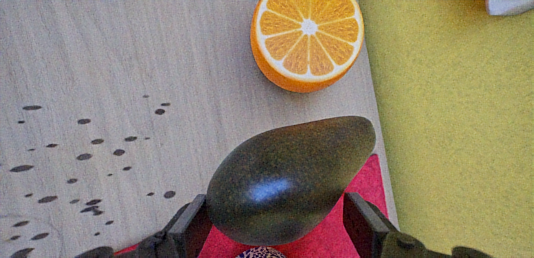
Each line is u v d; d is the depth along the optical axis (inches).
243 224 3.63
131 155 6.71
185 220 3.72
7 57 5.75
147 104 6.99
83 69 6.34
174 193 7.16
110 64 6.62
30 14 5.98
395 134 12.04
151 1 7.23
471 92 8.88
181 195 7.27
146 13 7.14
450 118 9.64
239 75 8.46
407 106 11.17
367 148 5.06
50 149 5.94
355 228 4.09
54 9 6.18
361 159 4.90
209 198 4.05
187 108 7.53
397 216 12.92
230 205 3.63
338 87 10.77
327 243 9.66
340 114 10.72
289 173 3.64
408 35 10.51
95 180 6.29
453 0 8.90
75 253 6.05
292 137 4.21
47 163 5.90
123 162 6.61
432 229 11.28
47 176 5.89
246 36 8.70
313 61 6.78
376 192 11.29
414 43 10.34
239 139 8.31
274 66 6.68
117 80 6.67
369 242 3.48
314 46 6.80
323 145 4.17
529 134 7.85
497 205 8.93
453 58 9.18
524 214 8.38
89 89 6.36
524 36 7.58
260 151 3.89
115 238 6.42
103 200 6.35
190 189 7.41
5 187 5.59
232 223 3.68
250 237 3.79
